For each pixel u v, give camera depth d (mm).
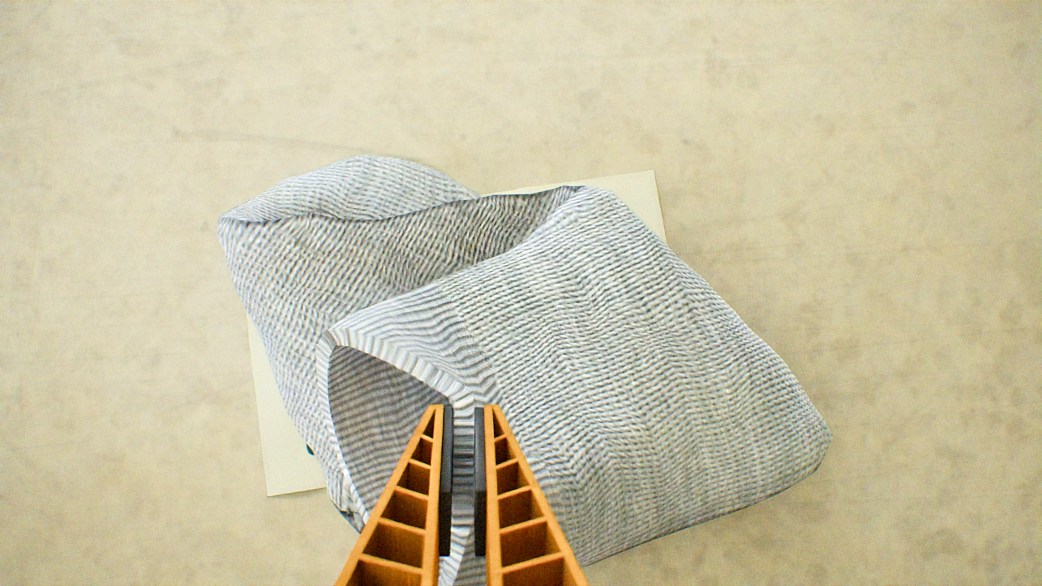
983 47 259
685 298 218
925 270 250
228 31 254
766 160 253
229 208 247
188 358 241
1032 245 252
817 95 256
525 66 255
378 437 210
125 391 239
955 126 256
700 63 256
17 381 239
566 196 232
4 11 252
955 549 240
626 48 256
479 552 154
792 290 248
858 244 250
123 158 248
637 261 218
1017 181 254
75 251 244
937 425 244
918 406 245
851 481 242
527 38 256
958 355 247
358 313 199
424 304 208
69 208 246
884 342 247
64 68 251
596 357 213
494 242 228
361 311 200
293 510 236
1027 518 242
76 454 237
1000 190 254
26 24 252
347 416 207
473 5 257
